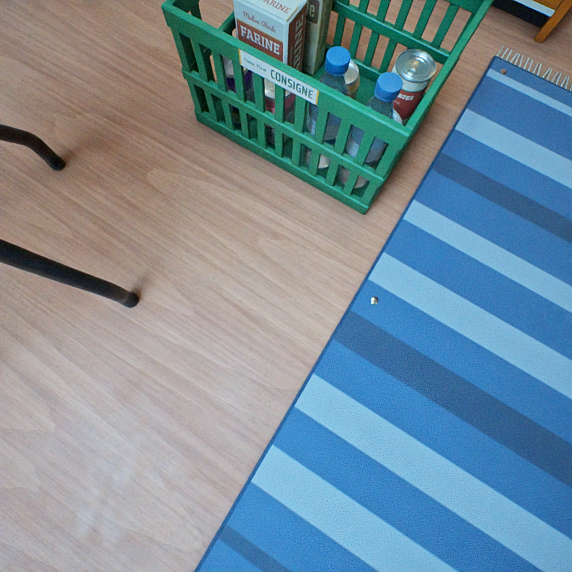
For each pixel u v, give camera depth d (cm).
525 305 58.1
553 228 62.1
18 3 74.0
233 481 50.4
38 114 66.5
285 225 61.6
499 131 67.5
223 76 51.5
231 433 52.1
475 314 57.4
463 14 76.4
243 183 63.6
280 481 50.0
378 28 60.2
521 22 76.2
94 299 57.1
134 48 71.5
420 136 67.4
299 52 61.1
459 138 66.8
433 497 50.0
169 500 49.5
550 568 47.9
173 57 71.1
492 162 65.5
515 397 54.0
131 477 50.2
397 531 48.7
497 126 67.8
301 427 52.0
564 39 75.2
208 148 65.5
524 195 63.8
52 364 54.2
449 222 61.9
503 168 65.2
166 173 63.8
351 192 58.9
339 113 44.4
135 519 48.8
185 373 54.3
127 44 71.7
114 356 54.7
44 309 56.4
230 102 55.6
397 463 51.0
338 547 48.0
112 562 47.3
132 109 67.4
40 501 49.1
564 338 56.7
